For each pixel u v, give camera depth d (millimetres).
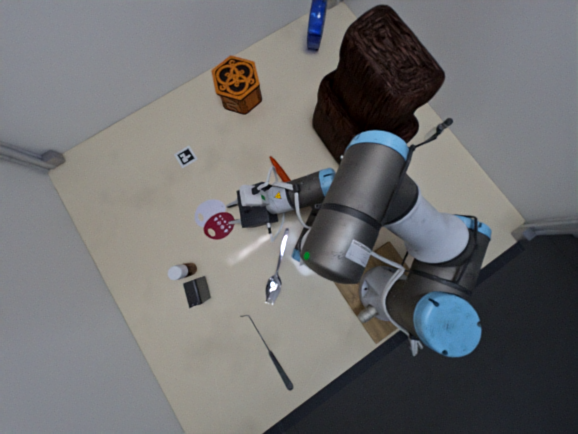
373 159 198
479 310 1149
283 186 363
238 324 473
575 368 1109
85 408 325
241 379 457
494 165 496
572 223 408
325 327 472
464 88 458
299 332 471
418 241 270
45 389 299
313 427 1068
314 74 562
